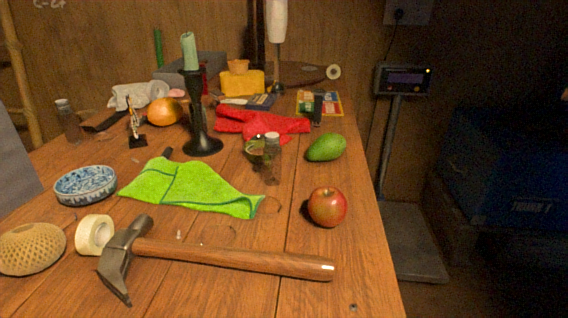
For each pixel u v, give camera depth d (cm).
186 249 39.8
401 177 175.1
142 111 89.8
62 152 67.9
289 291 37.2
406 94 140.6
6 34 132.3
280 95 103.0
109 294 36.8
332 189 46.1
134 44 154.0
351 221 48.3
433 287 130.2
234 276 39.1
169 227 47.0
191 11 142.9
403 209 163.3
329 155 61.9
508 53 136.2
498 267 139.4
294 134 76.2
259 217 49.1
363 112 158.0
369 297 36.6
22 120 186.0
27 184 52.2
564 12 126.0
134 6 144.7
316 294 36.9
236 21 142.8
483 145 118.4
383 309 35.2
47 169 61.6
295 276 37.9
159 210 50.5
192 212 50.1
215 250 39.4
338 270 40.0
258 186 56.6
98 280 38.6
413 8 127.4
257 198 51.4
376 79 139.3
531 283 132.0
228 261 38.7
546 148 108.1
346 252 42.7
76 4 147.4
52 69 166.4
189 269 40.1
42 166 62.6
